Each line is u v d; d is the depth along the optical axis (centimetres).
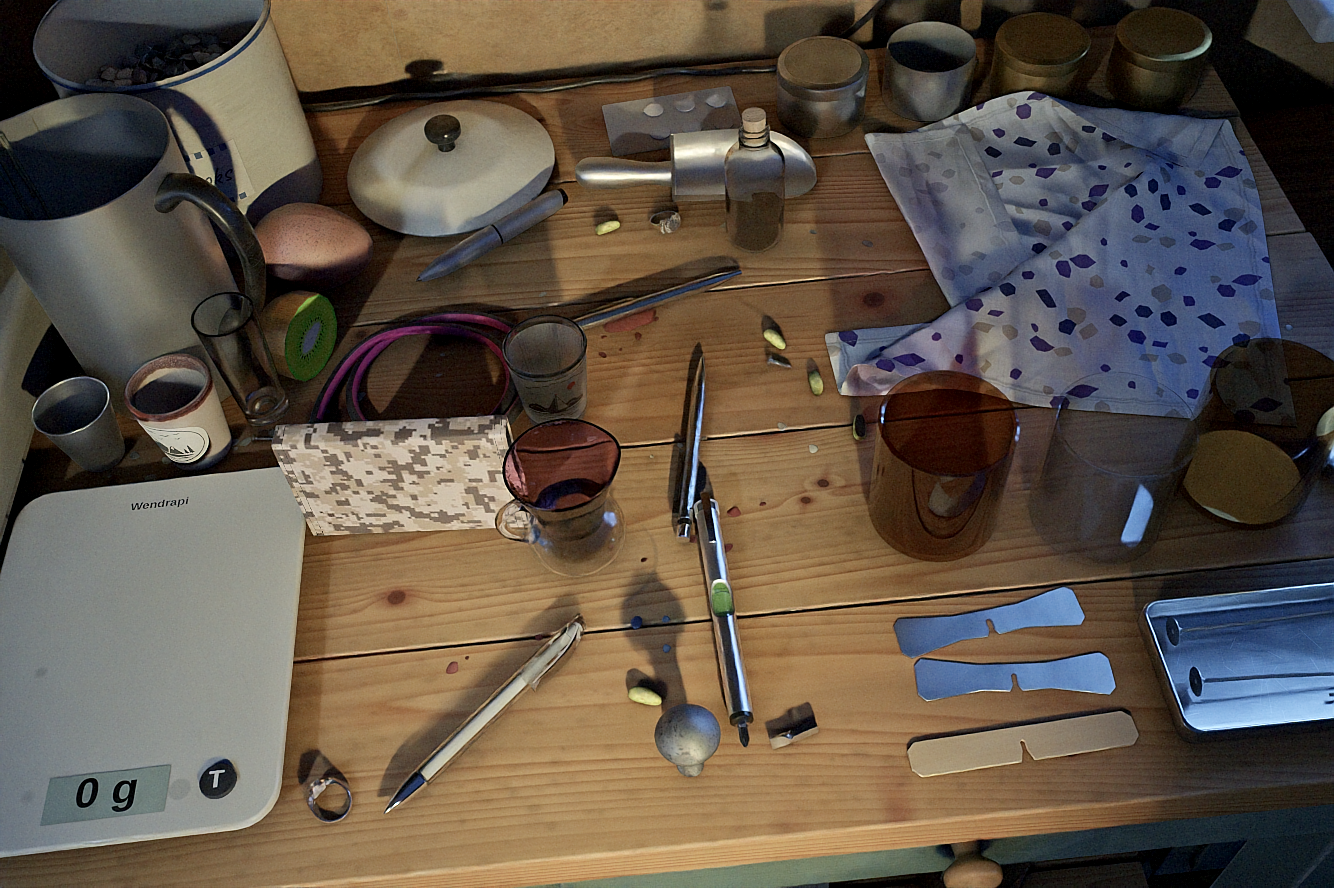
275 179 86.0
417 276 86.6
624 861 61.7
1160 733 63.1
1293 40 104.5
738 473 74.6
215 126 80.5
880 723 64.3
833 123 91.6
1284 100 109.3
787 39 100.6
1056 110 92.4
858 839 61.9
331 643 69.0
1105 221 83.8
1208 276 82.1
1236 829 72.2
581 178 88.3
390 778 64.0
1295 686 64.0
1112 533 70.5
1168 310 80.4
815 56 91.7
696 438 75.3
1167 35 90.8
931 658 66.4
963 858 67.9
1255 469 72.6
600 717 65.4
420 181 89.3
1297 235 84.1
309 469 68.3
